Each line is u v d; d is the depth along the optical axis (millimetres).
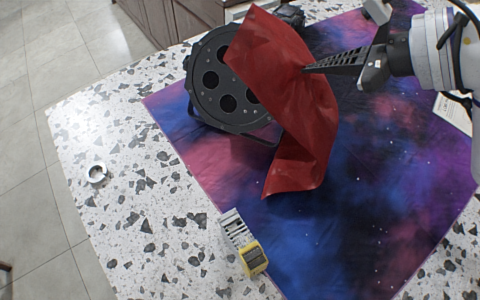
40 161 1632
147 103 661
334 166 559
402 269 444
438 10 242
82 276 1268
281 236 489
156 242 489
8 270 1249
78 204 529
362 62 328
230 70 493
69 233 1385
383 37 296
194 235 495
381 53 311
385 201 515
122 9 2577
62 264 1297
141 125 628
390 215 500
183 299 438
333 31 812
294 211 513
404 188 528
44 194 1508
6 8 3011
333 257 465
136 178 557
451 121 616
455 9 225
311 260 465
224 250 480
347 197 523
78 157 588
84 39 2325
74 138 616
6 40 2503
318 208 514
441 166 552
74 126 635
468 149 574
